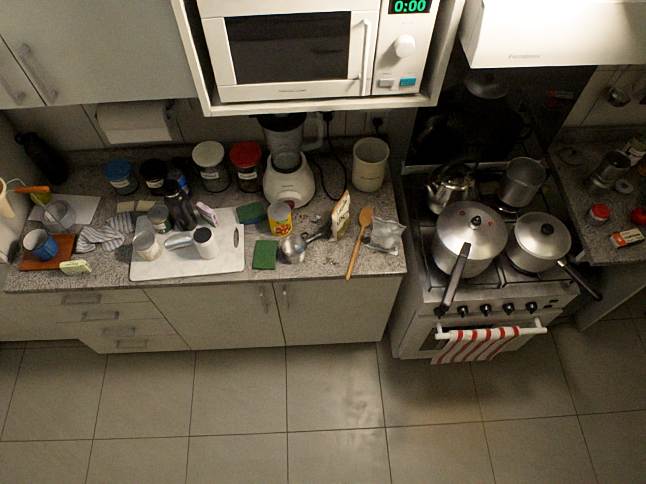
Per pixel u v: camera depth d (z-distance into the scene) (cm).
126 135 148.3
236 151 154.1
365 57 89.4
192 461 198.3
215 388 214.8
